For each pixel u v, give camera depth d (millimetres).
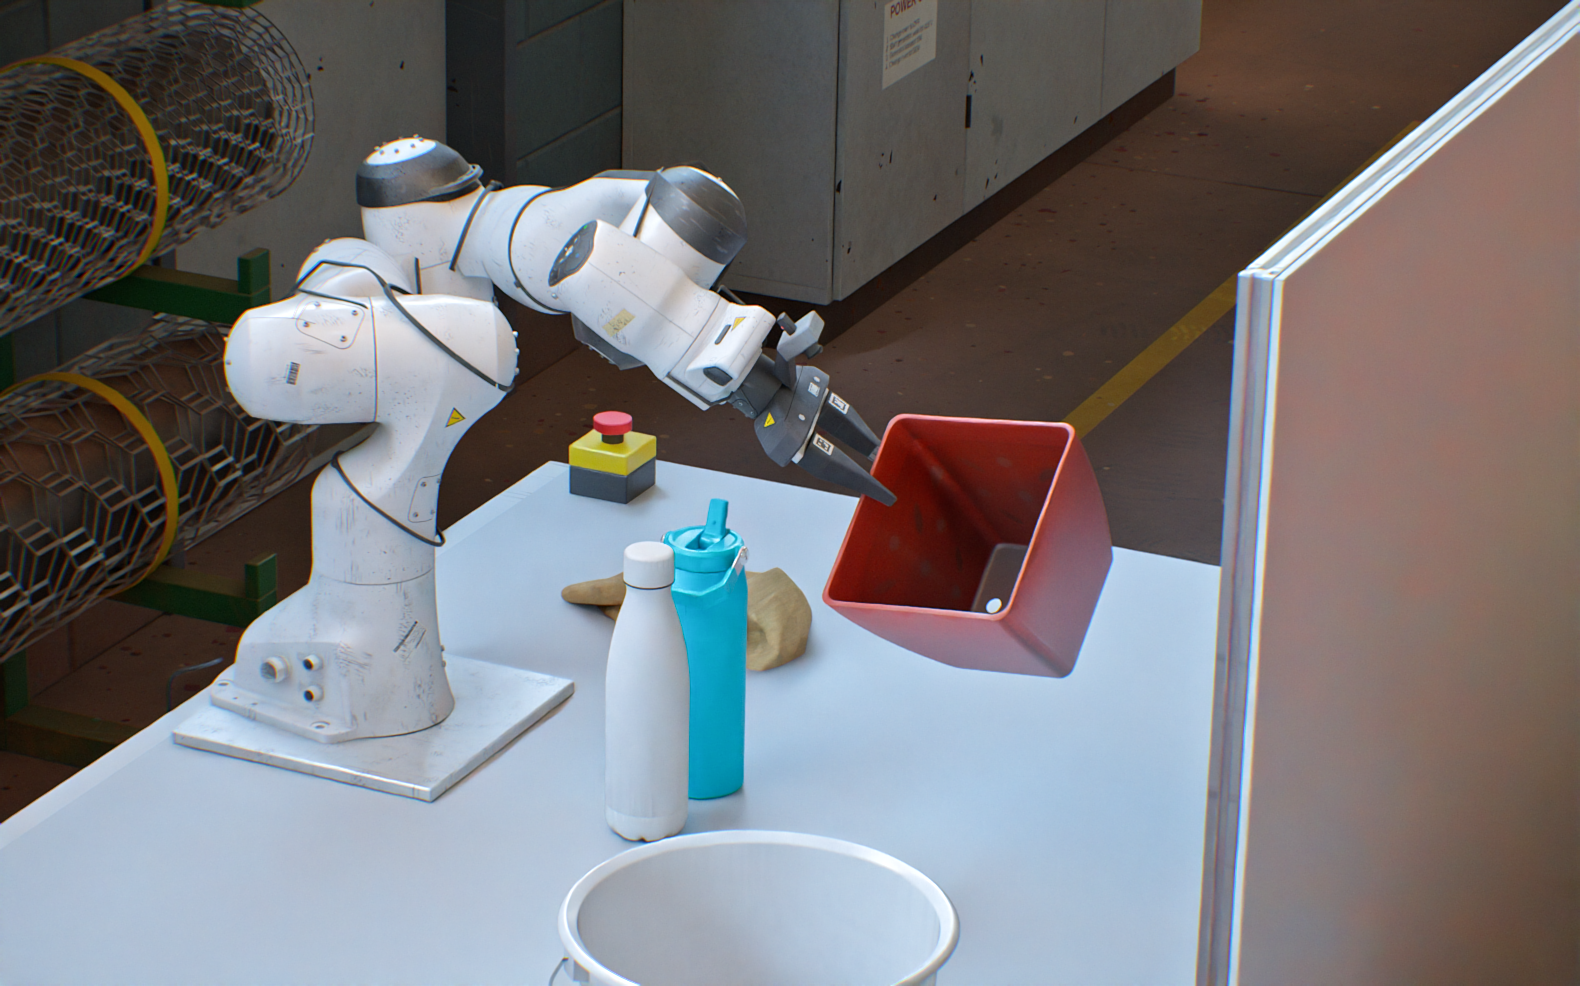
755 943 3116
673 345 3647
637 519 4389
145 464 5528
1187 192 8441
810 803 3763
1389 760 2660
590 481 4435
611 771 3669
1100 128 8689
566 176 7338
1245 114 8967
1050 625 3618
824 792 3785
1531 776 3026
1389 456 2539
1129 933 3541
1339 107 9030
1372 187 2449
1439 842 2814
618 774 3662
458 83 7087
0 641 5841
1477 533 2765
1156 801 3780
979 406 7267
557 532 4351
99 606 6179
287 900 3569
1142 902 3595
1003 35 7952
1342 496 2462
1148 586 4245
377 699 3838
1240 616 2363
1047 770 3837
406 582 3820
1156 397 7325
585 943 3010
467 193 4049
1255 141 8781
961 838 3703
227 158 5503
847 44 7281
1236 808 2402
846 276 7448
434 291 4053
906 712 3950
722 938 3112
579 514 4399
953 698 3981
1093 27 8401
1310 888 2544
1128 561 4306
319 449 6906
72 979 3432
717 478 4502
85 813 3718
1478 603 2799
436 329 3750
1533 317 2802
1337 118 8951
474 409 3781
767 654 4043
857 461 7010
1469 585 2769
